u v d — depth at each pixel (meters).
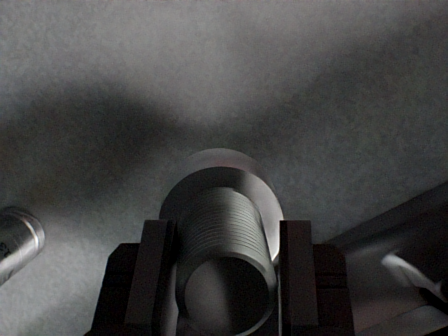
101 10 0.336
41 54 0.352
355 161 0.323
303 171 0.331
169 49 0.332
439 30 0.296
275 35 0.316
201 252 0.178
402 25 0.300
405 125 0.312
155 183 0.355
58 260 0.386
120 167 0.358
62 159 0.366
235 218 0.195
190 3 0.323
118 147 0.355
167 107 0.341
